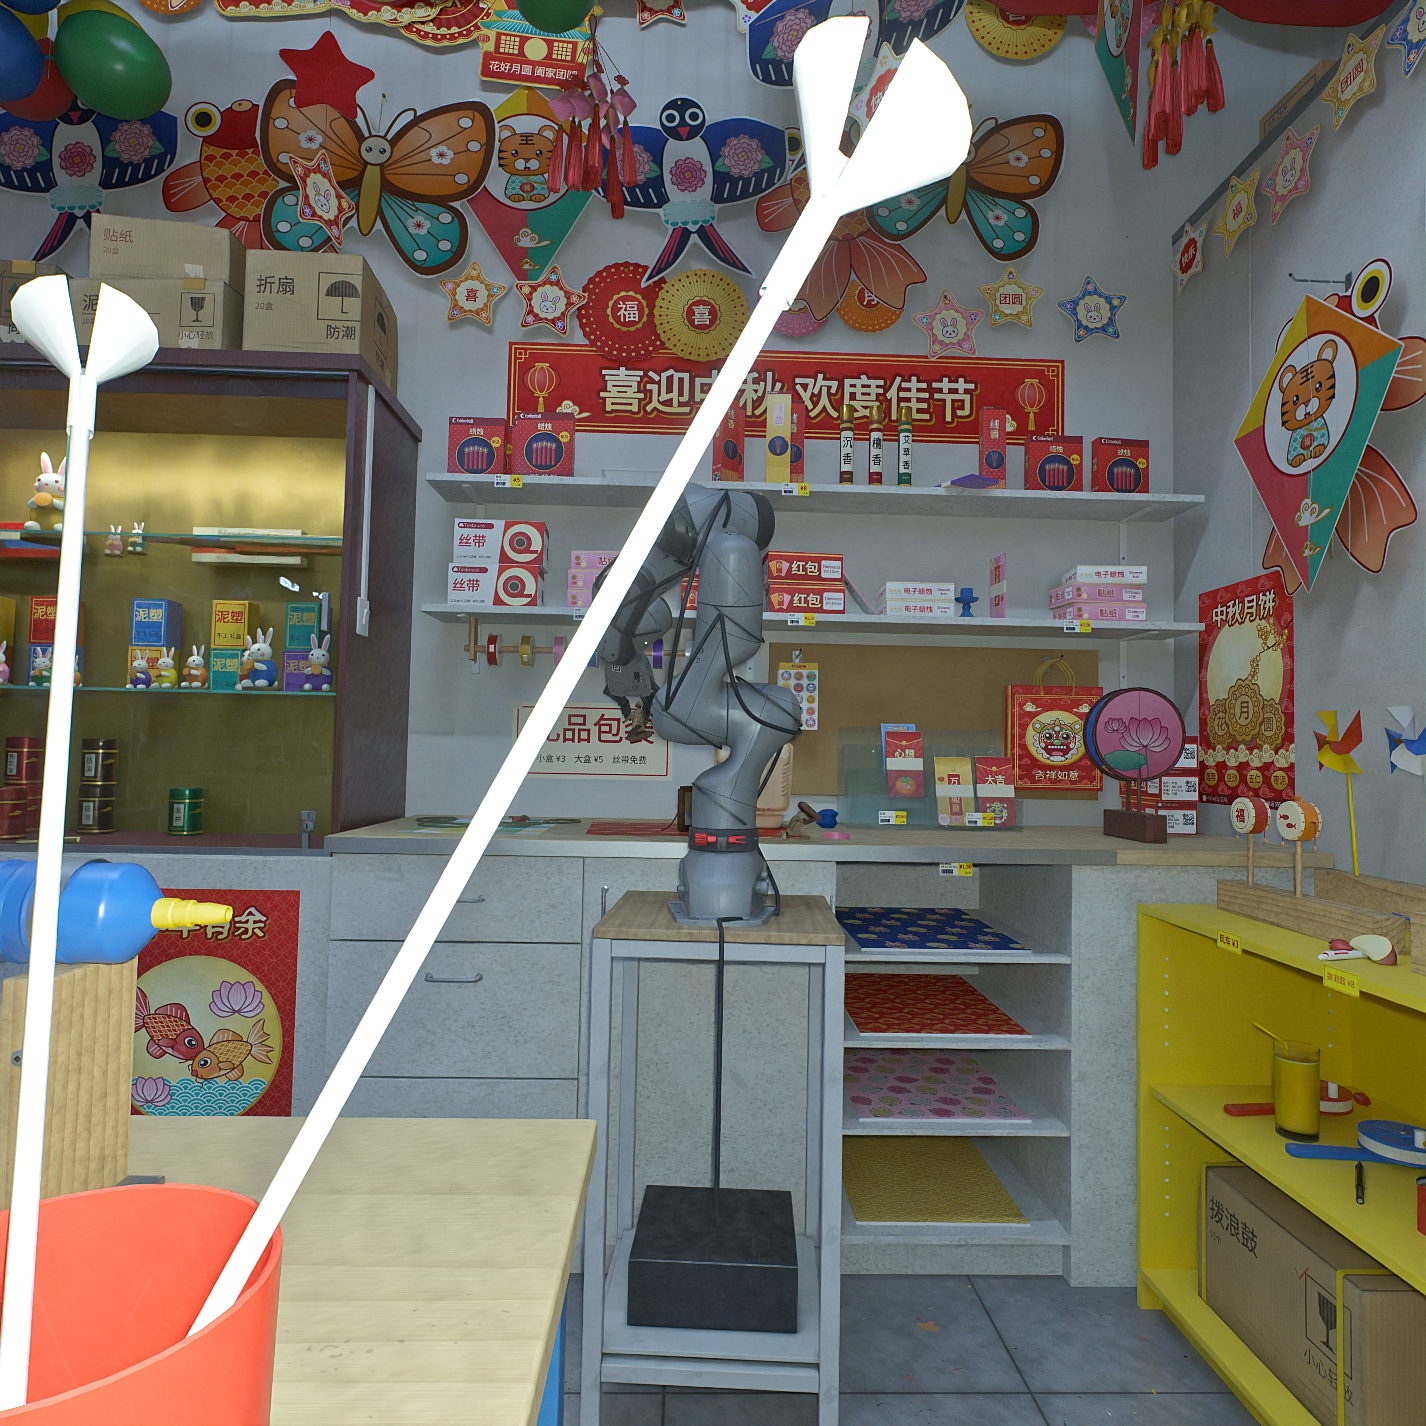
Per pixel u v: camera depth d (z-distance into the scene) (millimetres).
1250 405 1982
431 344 2420
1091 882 1824
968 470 2449
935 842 1874
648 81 2469
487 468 2289
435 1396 330
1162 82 1833
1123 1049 1811
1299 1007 1752
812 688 2327
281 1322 370
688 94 2471
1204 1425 1421
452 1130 559
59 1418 145
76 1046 437
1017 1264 1826
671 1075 1766
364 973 1756
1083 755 2338
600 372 2425
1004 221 2439
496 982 1763
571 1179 499
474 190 2406
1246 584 2122
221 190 2398
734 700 1509
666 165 2422
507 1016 1761
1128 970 1818
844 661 2401
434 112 2415
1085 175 2494
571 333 2432
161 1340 213
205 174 2399
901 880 2384
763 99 2476
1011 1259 1826
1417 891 1499
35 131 2381
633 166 2145
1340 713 1815
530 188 2424
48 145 2381
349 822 1966
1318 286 1906
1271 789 2016
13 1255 196
